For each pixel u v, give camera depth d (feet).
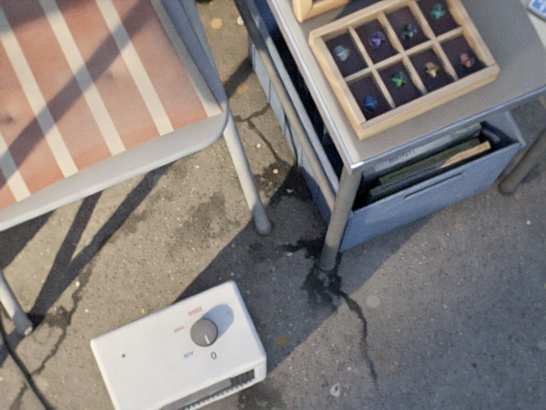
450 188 4.928
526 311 5.203
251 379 4.805
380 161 3.185
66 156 3.714
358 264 5.256
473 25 3.171
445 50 3.218
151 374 4.267
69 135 3.718
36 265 5.223
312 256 5.263
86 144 3.725
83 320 5.148
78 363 5.088
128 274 5.219
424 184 4.595
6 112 3.748
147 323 4.327
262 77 5.386
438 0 3.266
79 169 3.755
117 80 3.791
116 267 5.228
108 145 3.750
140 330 4.318
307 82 3.254
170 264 5.238
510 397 5.080
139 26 3.846
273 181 5.373
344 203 3.978
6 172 3.688
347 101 3.094
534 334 5.170
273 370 5.096
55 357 5.094
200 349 4.300
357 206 5.305
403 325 5.171
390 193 4.967
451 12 3.239
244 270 5.236
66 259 5.235
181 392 4.252
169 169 5.381
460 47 3.221
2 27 3.823
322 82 3.200
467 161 5.018
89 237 5.270
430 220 5.329
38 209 3.766
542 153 4.715
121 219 5.300
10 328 5.130
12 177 3.689
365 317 5.179
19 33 3.824
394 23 3.241
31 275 5.208
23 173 3.693
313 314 5.178
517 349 5.147
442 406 5.061
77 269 5.221
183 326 4.326
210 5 5.653
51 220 5.291
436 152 5.033
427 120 3.171
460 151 5.026
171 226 5.294
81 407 5.027
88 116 3.738
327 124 3.215
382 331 5.161
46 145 3.706
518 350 5.146
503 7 3.285
